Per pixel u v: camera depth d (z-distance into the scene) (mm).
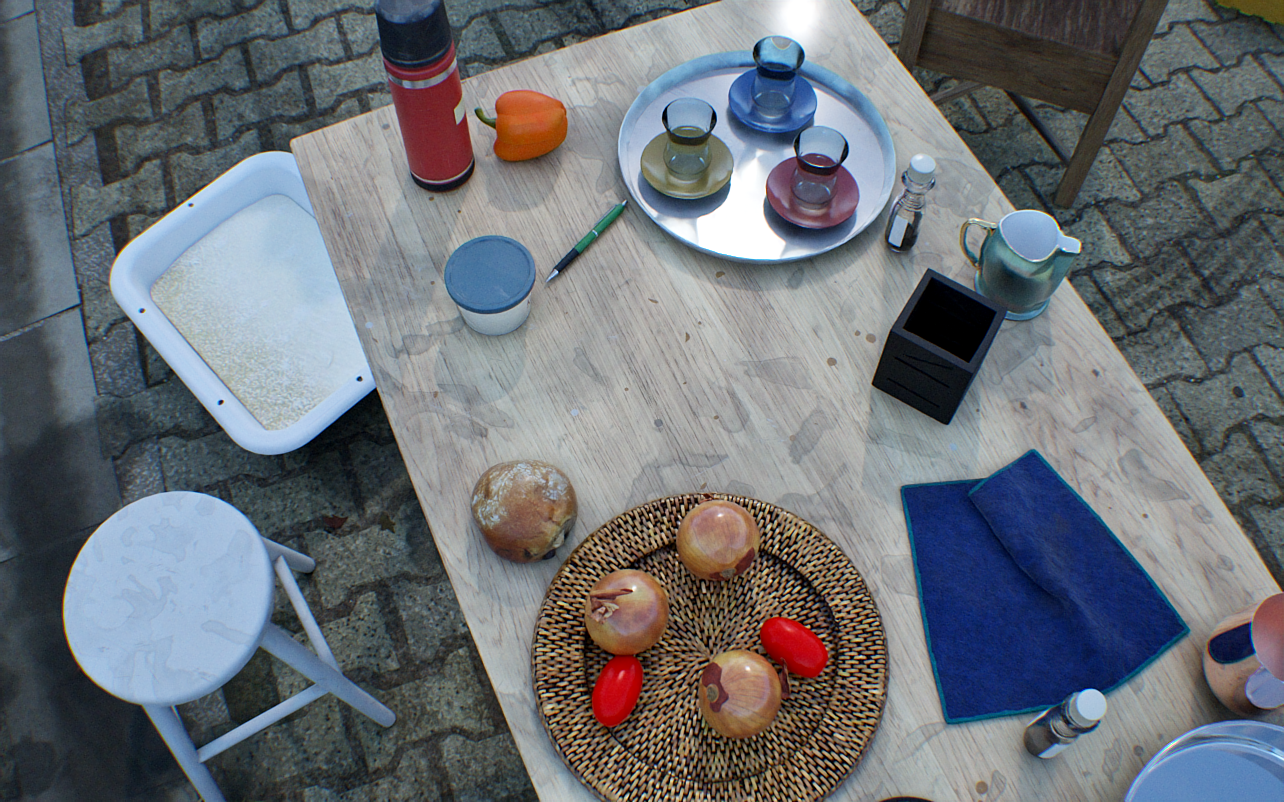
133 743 1737
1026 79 2024
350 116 2381
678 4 2545
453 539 1085
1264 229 2243
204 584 1399
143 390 2059
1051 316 1208
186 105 2414
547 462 1124
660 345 1190
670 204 1275
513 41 2488
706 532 1001
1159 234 2230
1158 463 1121
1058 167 2315
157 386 2060
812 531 1068
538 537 1040
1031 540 1059
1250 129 2381
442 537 1086
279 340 1988
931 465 1121
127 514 1443
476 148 1323
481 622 1045
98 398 2045
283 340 1989
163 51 2499
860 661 1009
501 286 1149
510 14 2532
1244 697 937
